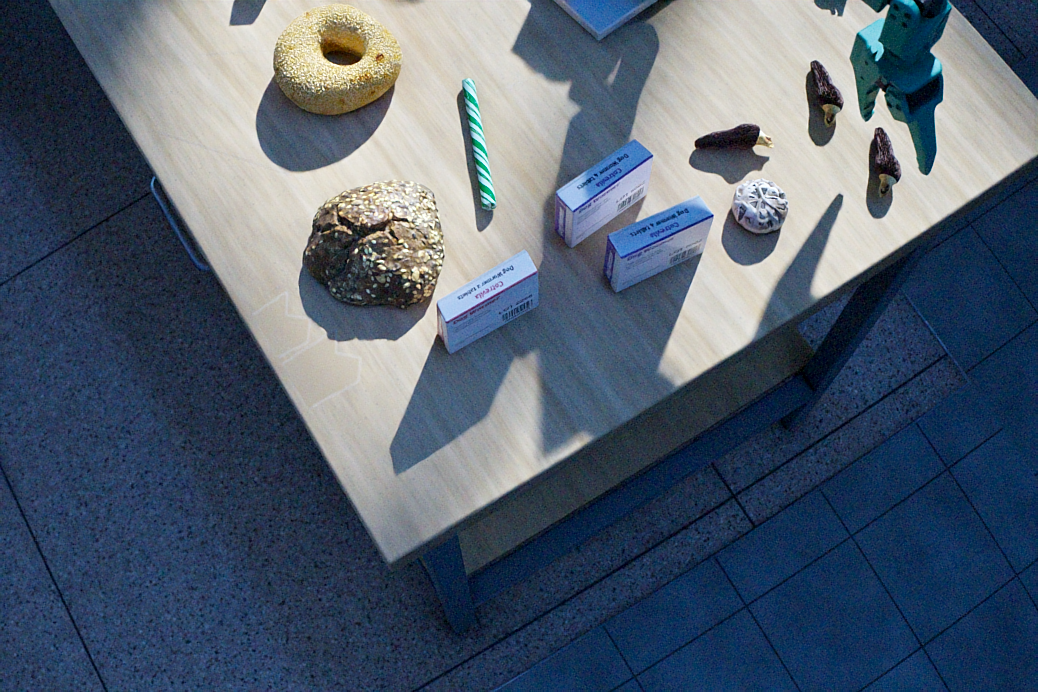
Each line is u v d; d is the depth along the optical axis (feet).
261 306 3.022
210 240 3.113
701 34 2.967
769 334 2.713
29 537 6.081
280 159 3.138
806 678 4.994
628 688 5.175
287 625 5.638
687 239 2.674
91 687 5.770
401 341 2.907
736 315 2.729
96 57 3.388
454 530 2.786
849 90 2.824
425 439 2.820
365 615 5.566
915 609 4.953
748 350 2.743
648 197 2.867
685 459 4.830
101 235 6.516
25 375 6.366
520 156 2.980
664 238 2.616
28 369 6.372
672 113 2.919
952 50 2.786
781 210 2.710
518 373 2.814
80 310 6.404
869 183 2.741
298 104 3.104
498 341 2.849
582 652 5.271
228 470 5.936
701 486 5.371
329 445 2.871
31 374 6.359
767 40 2.918
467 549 4.889
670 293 2.783
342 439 2.868
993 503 4.988
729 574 5.212
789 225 2.761
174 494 5.965
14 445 6.257
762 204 2.718
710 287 2.764
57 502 6.102
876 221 2.710
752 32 2.935
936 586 4.956
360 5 3.231
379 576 5.605
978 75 2.749
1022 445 5.022
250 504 5.858
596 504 4.865
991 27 5.661
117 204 6.552
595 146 2.941
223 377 6.091
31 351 6.401
